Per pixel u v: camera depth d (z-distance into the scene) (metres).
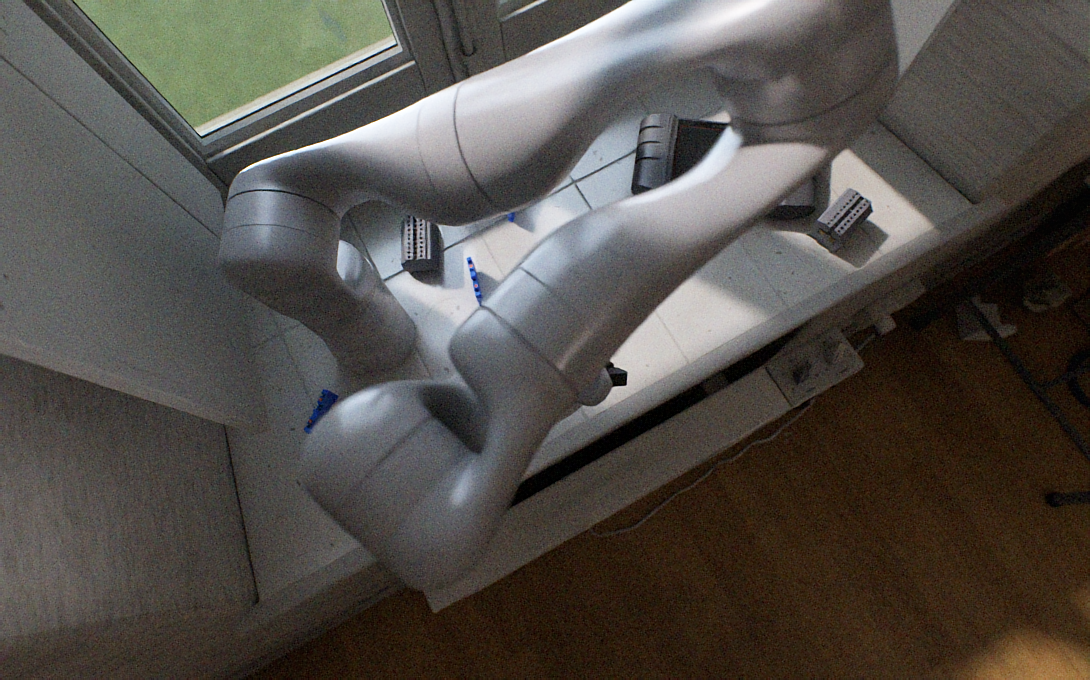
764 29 0.306
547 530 0.940
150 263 0.521
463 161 0.410
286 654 1.500
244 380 0.621
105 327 0.434
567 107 0.368
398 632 1.502
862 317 1.349
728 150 0.367
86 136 0.490
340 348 0.718
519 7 0.757
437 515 0.296
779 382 0.986
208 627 0.716
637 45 0.342
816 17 0.298
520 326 0.306
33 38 0.464
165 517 0.630
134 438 0.624
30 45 0.458
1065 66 0.648
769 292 0.820
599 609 1.495
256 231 0.507
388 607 1.519
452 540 0.296
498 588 1.519
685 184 0.351
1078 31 0.619
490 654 1.479
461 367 0.315
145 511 0.604
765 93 0.333
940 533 1.506
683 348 0.805
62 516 0.503
